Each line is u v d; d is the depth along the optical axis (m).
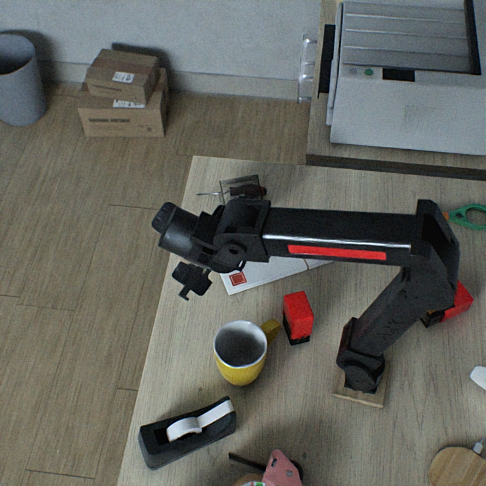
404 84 1.337
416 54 1.447
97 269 2.151
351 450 1.076
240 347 1.156
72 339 2.005
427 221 0.824
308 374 1.153
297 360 1.168
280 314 1.222
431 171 1.488
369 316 0.960
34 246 2.206
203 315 1.223
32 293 2.101
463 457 1.056
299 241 0.816
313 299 1.240
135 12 2.371
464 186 1.394
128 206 2.300
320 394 1.132
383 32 1.487
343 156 1.487
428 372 1.153
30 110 2.483
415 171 1.494
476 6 1.481
